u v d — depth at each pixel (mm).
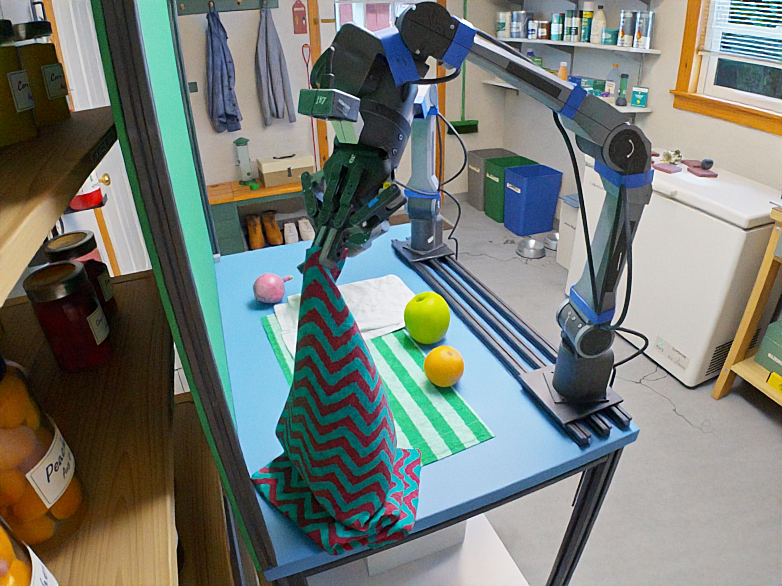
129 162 293
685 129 2372
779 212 1496
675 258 1939
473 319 985
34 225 232
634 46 2370
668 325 2047
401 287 1102
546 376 803
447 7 3343
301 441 581
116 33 254
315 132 3457
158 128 294
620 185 556
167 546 360
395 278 1125
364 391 545
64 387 529
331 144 3544
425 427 748
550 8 3095
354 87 486
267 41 2933
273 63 2973
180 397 926
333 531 569
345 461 559
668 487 1585
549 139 3482
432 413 774
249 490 471
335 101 410
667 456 1708
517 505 1568
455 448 709
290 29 3047
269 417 775
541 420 755
